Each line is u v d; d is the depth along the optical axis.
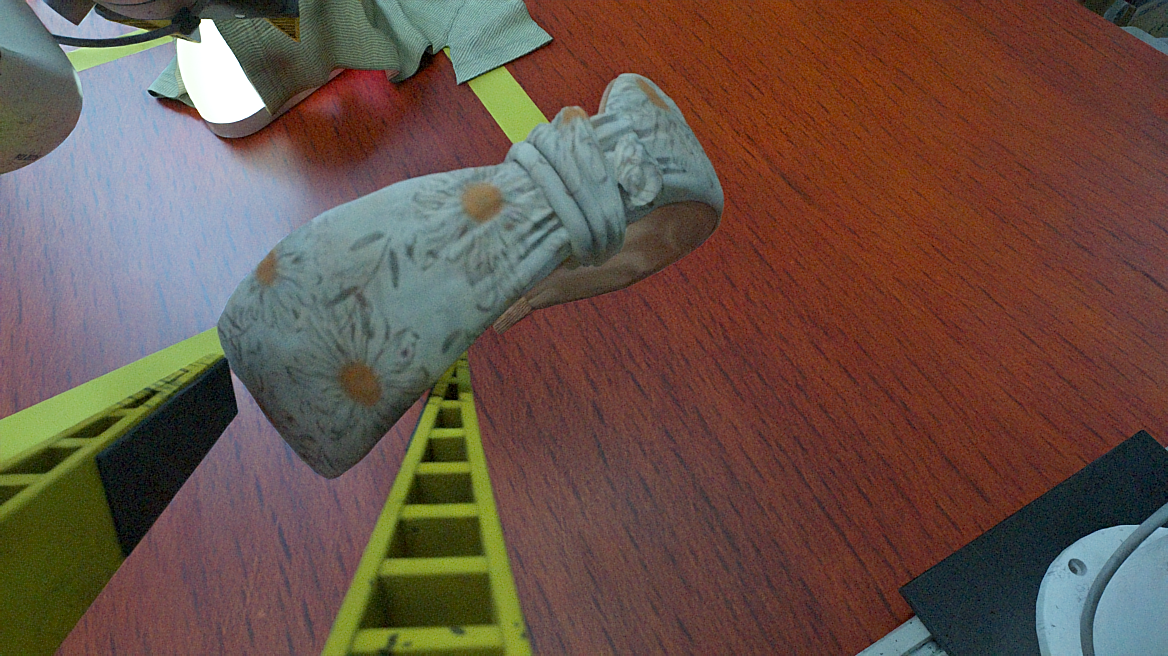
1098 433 0.447
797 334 0.498
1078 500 0.388
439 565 0.088
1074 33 0.664
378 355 0.136
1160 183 0.557
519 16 0.708
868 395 0.470
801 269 0.529
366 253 0.133
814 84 0.643
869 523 0.424
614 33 0.700
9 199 0.614
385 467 0.459
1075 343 0.483
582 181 0.134
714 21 0.702
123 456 0.125
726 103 0.635
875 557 0.413
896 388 0.471
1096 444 0.443
